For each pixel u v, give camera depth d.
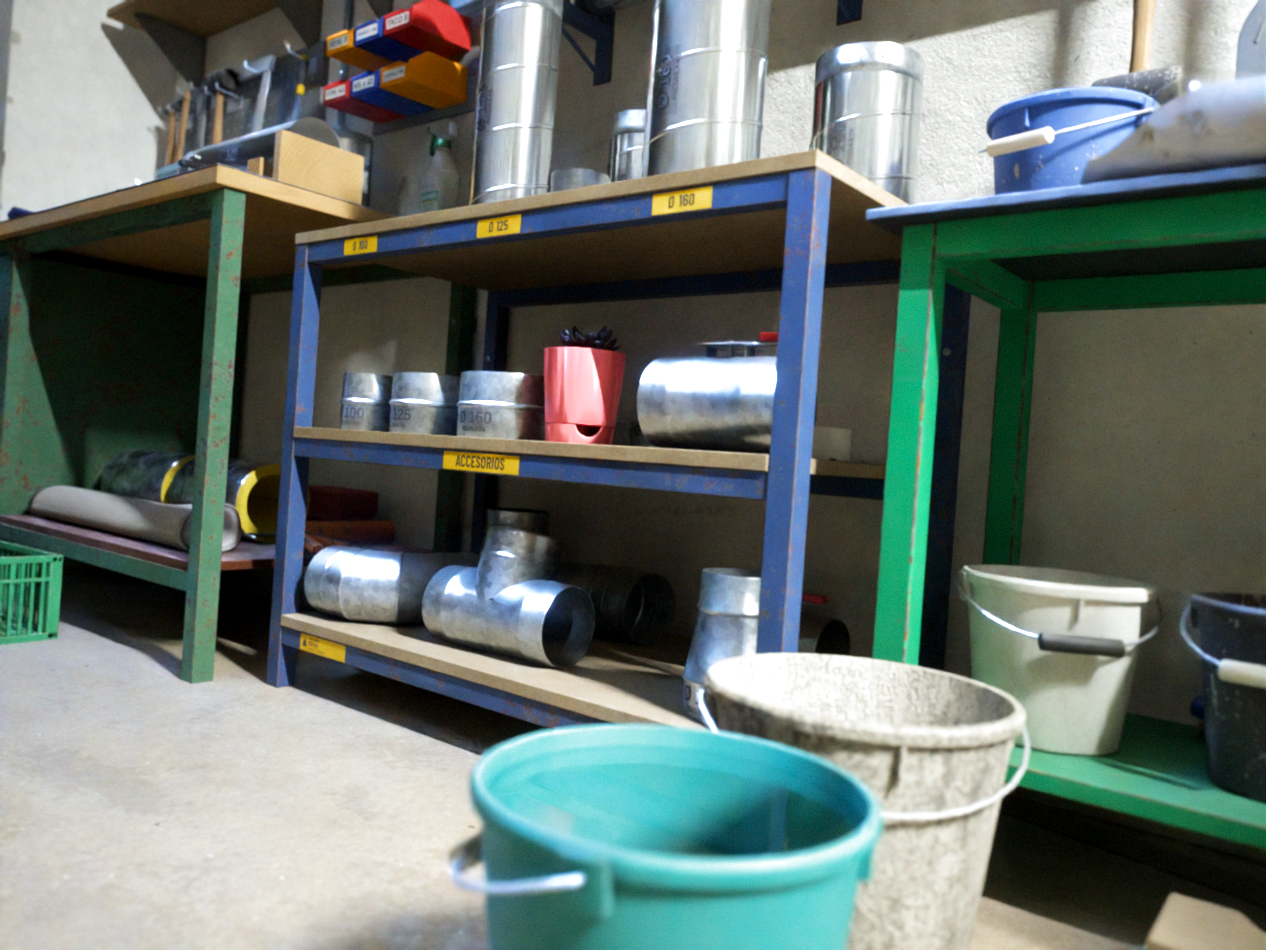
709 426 1.220
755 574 1.273
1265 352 1.227
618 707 1.228
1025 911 1.019
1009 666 1.060
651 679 1.397
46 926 0.851
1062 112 1.173
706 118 1.223
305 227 1.969
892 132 1.363
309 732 1.462
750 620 1.185
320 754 1.364
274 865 1.003
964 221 1.043
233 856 1.018
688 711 1.206
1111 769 1.001
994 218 1.023
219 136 2.773
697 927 0.520
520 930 0.562
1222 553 1.248
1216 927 0.785
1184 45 1.298
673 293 1.766
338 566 1.649
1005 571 1.205
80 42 2.883
